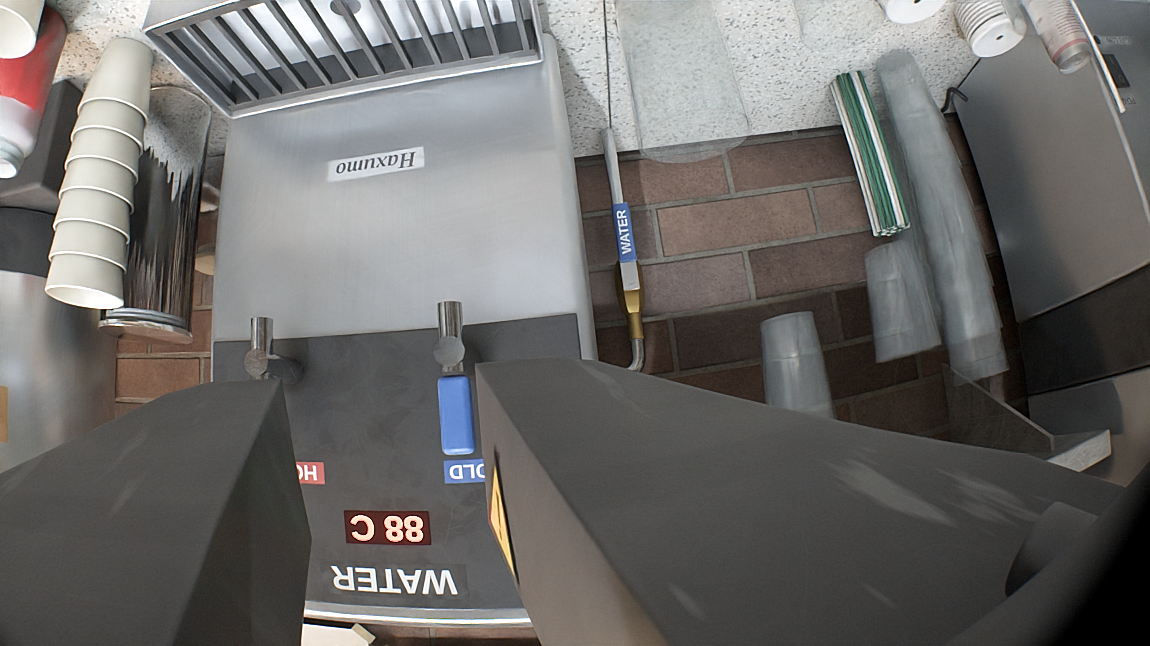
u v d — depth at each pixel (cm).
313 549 43.1
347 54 57.5
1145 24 41.8
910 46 62.7
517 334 47.6
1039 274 55.8
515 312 48.7
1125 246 39.3
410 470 44.8
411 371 47.7
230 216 55.8
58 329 52.8
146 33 45.0
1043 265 54.9
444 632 66.3
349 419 46.9
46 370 50.1
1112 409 39.6
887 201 61.8
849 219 78.5
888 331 72.0
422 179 54.1
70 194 43.7
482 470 44.1
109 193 45.5
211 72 55.6
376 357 48.5
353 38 55.9
